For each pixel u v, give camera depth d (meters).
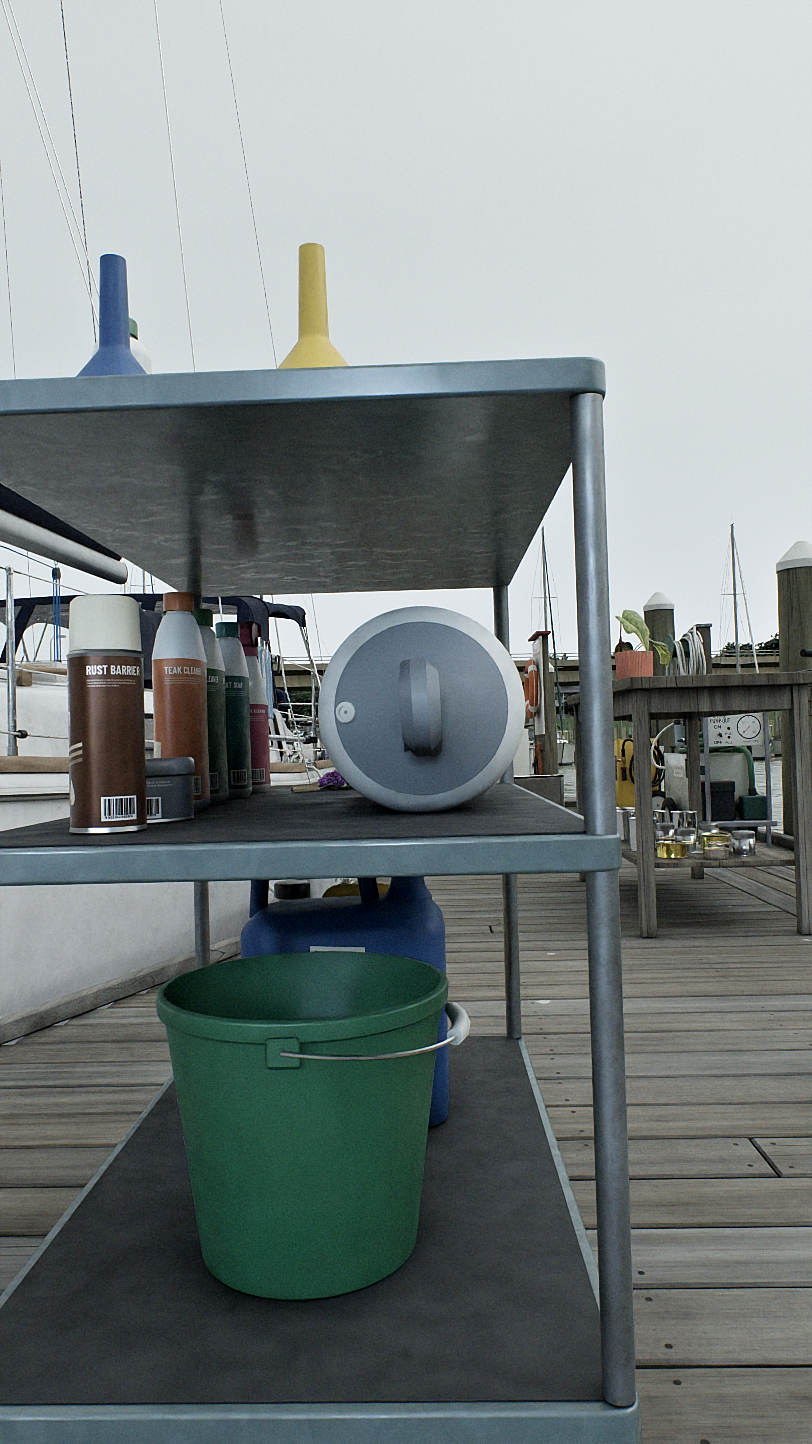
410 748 0.912
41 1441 0.719
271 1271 0.855
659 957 2.906
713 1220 1.320
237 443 0.828
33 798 2.789
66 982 2.965
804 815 3.182
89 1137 1.663
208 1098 0.861
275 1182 0.844
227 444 0.830
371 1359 0.772
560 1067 1.951
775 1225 1.309
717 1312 1.108
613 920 0.721
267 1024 0.825
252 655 1.513
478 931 3.380
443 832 0.751
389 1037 0.861
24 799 2.761
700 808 4.479
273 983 1.089
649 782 3.201
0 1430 0.720
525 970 2.784
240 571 1.427
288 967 1.097
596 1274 0.889
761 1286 1.166
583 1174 1.469
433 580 1.553
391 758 0.926
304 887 1.500
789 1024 2.199
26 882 0.731
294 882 1.510
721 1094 1.783
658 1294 1.147
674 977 2.655
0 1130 1.705
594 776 0.724
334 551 1.299
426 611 0.955
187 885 3.618
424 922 1.244
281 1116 0.837
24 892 2.773
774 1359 1.024
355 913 1.251
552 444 0.855
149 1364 0.774
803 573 5.734
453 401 0.741
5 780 2.719
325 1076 0.836
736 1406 0.954
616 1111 0.716
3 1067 2.048
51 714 3.829
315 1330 0.813
